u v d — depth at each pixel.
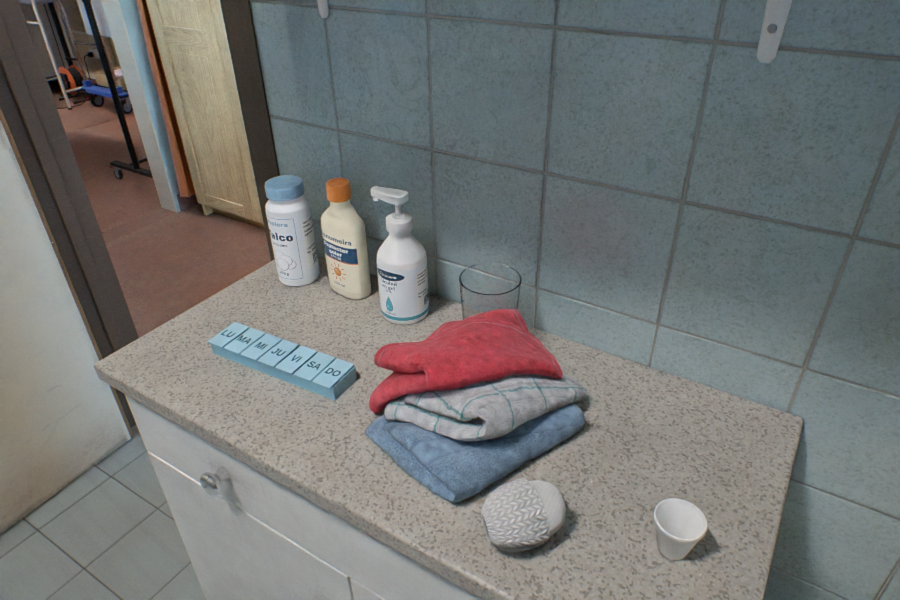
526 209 0.741
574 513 0.574
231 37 0.864
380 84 0.770
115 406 1.758
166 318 2.369
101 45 3.038
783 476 0.606
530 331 0.810
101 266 1.658
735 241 0.626
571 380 0.683
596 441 0.648
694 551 0.539
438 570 0.546
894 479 0.654
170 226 3.027
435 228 0.836
